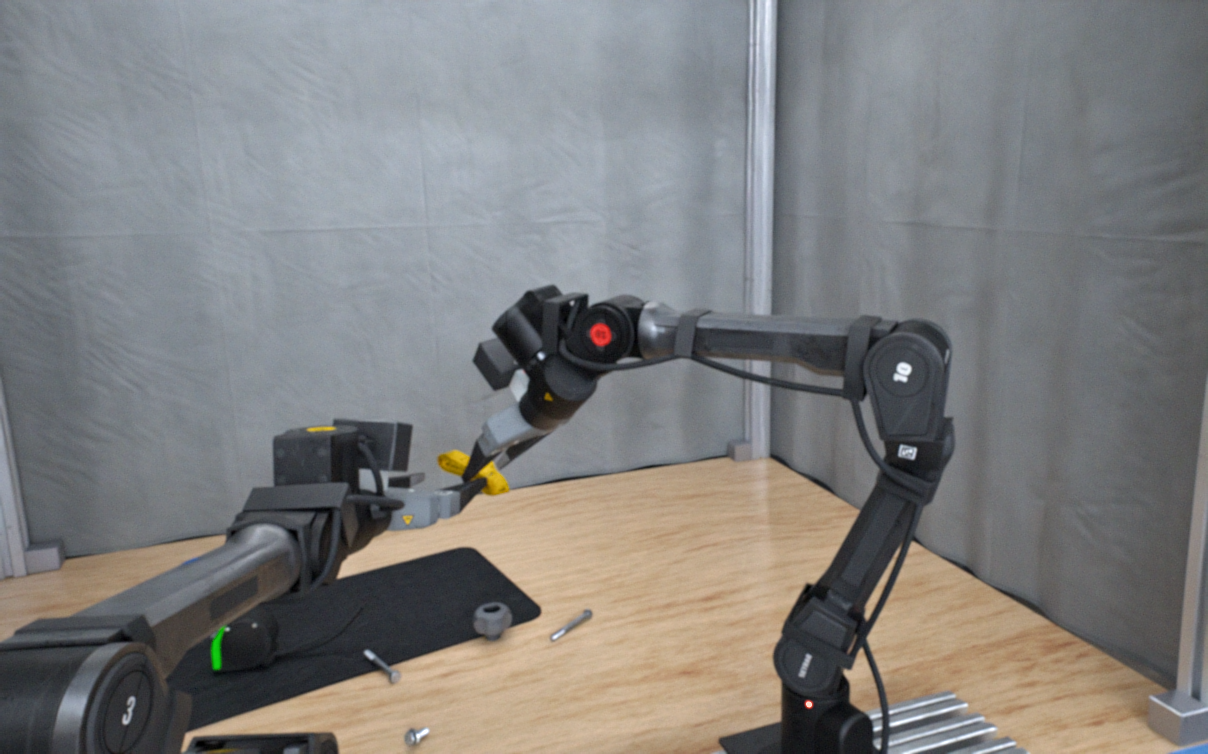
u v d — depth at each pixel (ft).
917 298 4.678
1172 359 3.401
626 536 4.934
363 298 5.190
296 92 4.849
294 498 2.370
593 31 5.364
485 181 5.285
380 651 3.816
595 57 5.396
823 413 5.624
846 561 2.640
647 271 5.807
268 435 5.142
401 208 5.181
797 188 5.606
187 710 1.613
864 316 2.613
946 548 4.614
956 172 4.288
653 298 5.855
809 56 5.381
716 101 5.752
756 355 2.623
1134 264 3.484
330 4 4.855
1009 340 4.073
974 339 4.312
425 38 5.034
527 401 3.052
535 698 3.476
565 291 5.634
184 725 1.604
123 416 4.836
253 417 5.079
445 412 5.474
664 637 3.889
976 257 4.248
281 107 4.838
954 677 3.575
